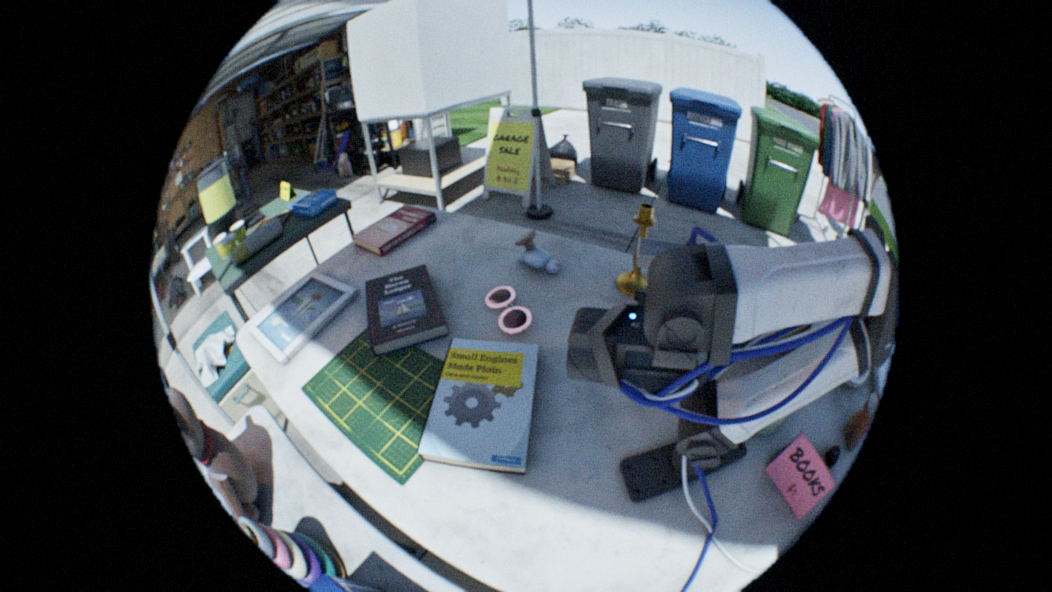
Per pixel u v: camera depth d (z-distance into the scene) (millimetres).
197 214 4143
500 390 498
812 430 380
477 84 2466
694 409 327
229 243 961
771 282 190
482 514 371
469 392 496
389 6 1666
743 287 197
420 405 511
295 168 4989
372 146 3598
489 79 2567
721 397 312
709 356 243
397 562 302
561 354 589
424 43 1837
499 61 2585
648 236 2301
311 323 659
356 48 2029
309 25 2379
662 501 363
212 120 3756
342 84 3907
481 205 2803
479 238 914
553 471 420
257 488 341
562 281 750
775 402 253
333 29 3176
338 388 532
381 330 605
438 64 2031
